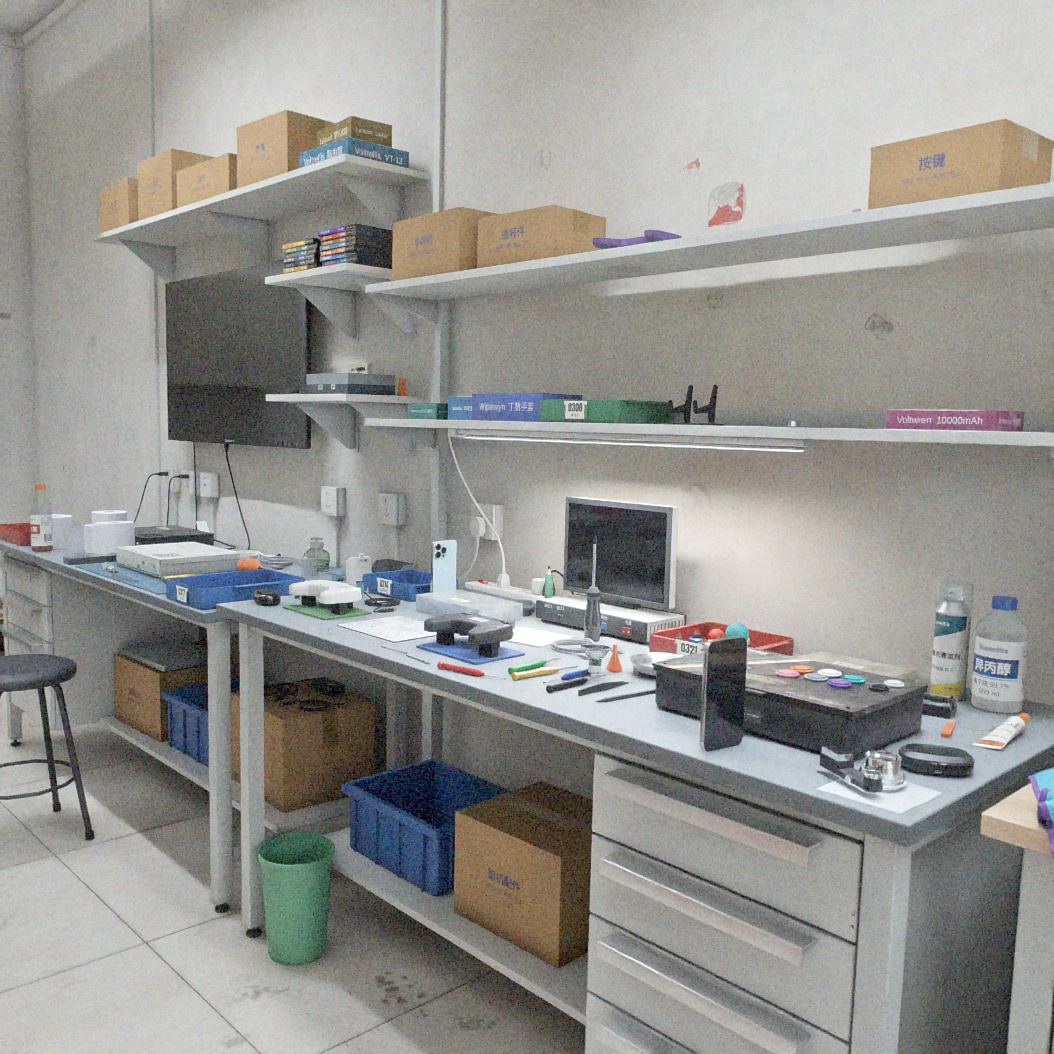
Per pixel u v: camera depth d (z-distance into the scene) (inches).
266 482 130.40
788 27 71.25
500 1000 81.27
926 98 64.37
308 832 100.20
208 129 136.16
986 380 62.69
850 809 43.48
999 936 58.16
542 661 67.28
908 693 52.64
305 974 84.46
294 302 116.16
